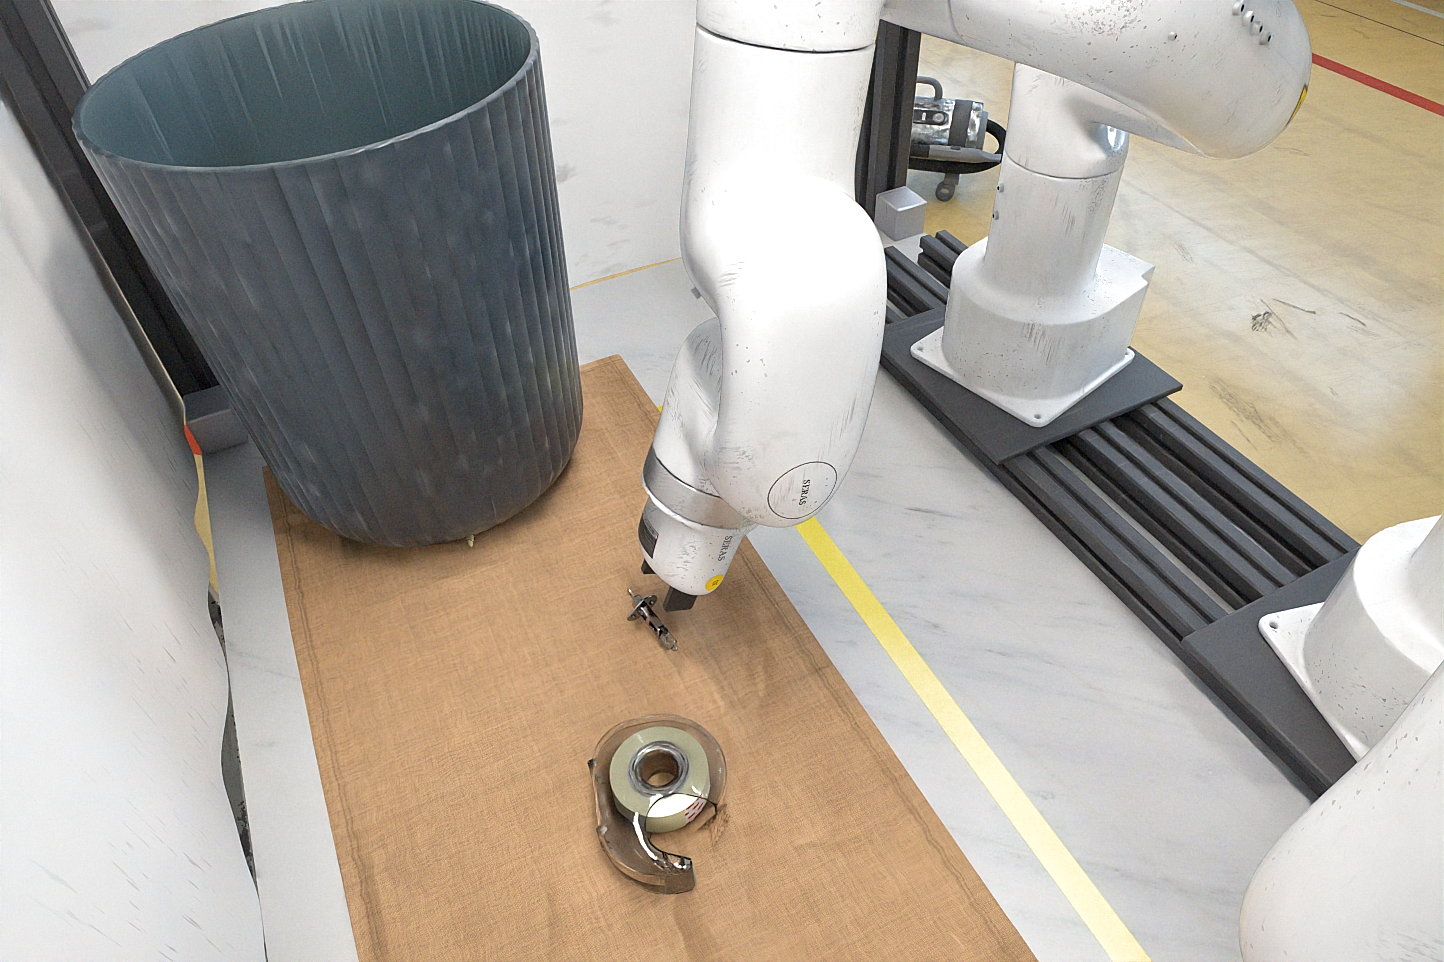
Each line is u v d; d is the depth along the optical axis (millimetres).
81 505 467
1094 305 671
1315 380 2177
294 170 435
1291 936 218
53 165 622
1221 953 464
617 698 583
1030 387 697
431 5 606
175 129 581
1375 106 3209
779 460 446
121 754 401
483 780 547
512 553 672
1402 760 198
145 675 490
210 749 552
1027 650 597
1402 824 193
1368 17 3813
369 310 498
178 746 493
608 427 765
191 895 418
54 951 305
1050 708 567
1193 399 2145
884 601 630
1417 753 194
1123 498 673
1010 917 481
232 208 447
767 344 409
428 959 477
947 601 628
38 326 501
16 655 342
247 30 597
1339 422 2071
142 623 503
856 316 410
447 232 493
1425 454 1989
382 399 541
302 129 648
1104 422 703
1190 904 481
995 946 470
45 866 314
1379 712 478
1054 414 695
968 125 2686
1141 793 526
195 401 756
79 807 347
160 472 659
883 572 648
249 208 446
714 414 474
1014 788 531
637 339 852
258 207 447
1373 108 3199
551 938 482
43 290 529
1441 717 190
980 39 407
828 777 540
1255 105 457
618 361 828
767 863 506
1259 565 602
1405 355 2230
